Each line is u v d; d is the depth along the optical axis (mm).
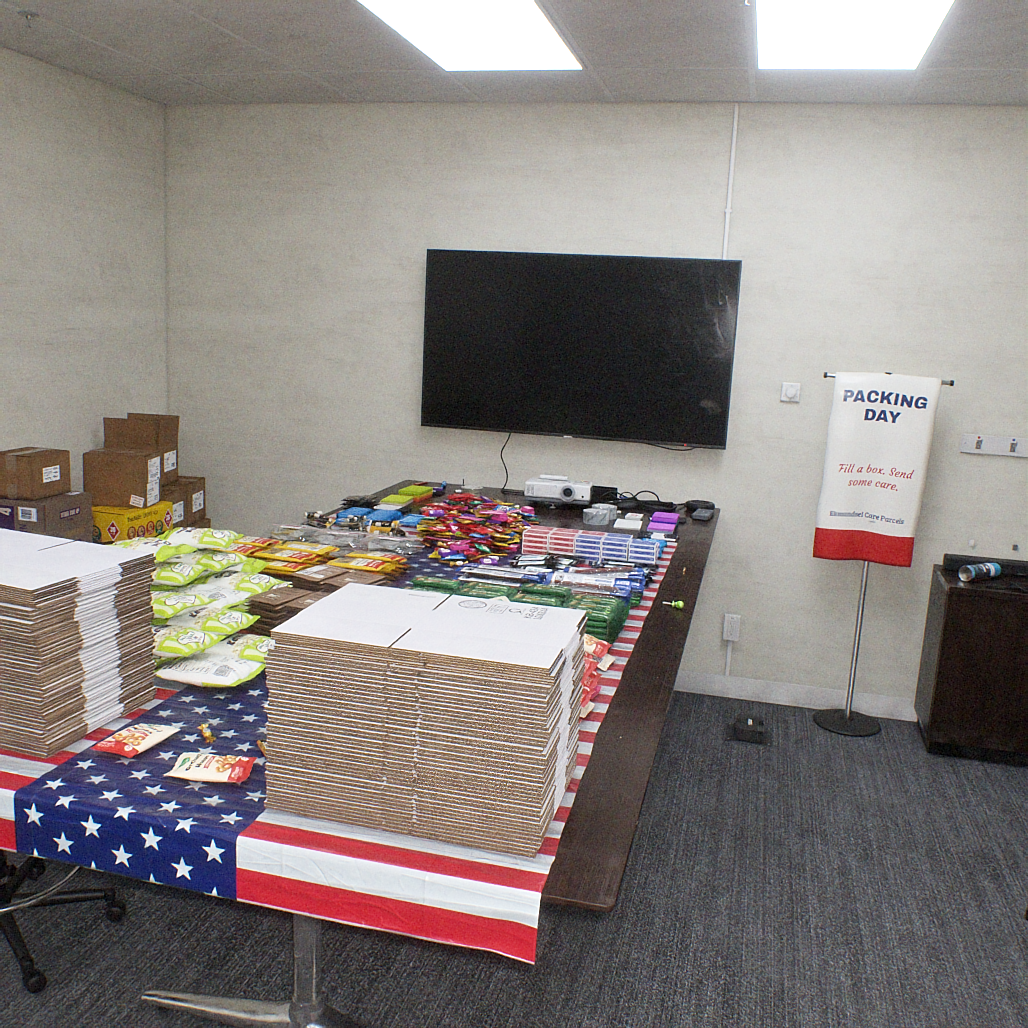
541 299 4617
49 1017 2419
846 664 4635
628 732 2046
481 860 1535
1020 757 4155
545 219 4626
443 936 1499
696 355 4488
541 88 4272
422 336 4869
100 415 4745
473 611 1752
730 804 3713
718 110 4359
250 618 2398
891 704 4611
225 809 1646
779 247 4395
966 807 3764
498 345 4704
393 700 1559
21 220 4112
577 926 2916
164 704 2065
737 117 4332
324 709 1599
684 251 4498
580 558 3434
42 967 2602
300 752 1619
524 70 3925
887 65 3551
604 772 1859
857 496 4309
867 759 4159
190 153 5005
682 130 4410
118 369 4846
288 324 5032
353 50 3780
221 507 5306
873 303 4338
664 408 4564
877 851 3416
